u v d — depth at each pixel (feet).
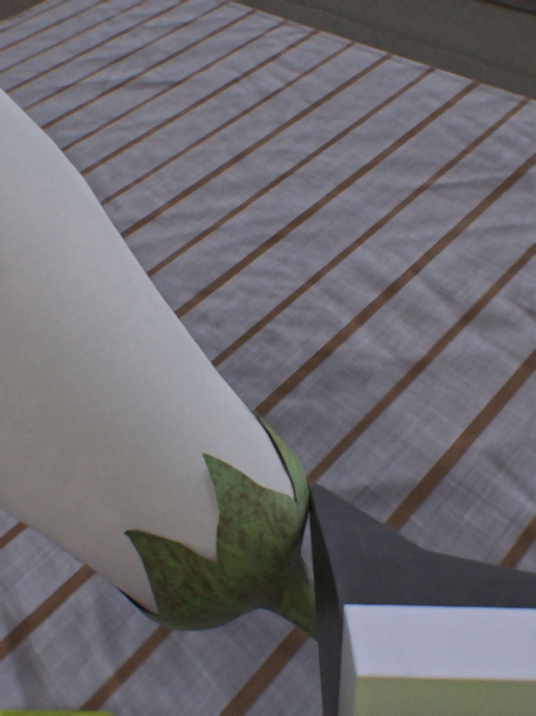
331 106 1.365
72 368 0.336
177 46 1.645
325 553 0.315
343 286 1.009
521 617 0.236
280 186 1.201
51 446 0.337
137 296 0.382
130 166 1.305
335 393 0.876
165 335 0.387
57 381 0.332
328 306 0.984
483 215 1.079
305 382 0.894
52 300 0.333
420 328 0.934
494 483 0.763
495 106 1.291
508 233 1.043
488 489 0.759
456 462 0.787
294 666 0.658
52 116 1.480
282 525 0.379
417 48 2.302
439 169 1.177
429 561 0.292
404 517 0.748
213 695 0.649
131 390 0.352
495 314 0.934
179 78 1.529
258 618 0.693
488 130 1.239
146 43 1.678
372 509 0.759
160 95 1.486
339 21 2.512
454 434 0.812
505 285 0.969
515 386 0.849
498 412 0.826
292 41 1.587
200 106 1.431
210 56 1.586
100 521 0.355
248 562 0.363
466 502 0.752
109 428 0.344
